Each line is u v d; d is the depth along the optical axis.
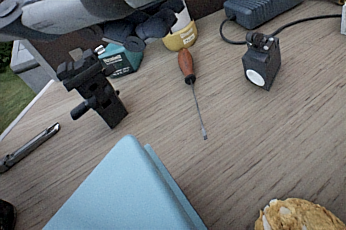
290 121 0.134
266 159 0.115
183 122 0.159
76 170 0.145
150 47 0.335
